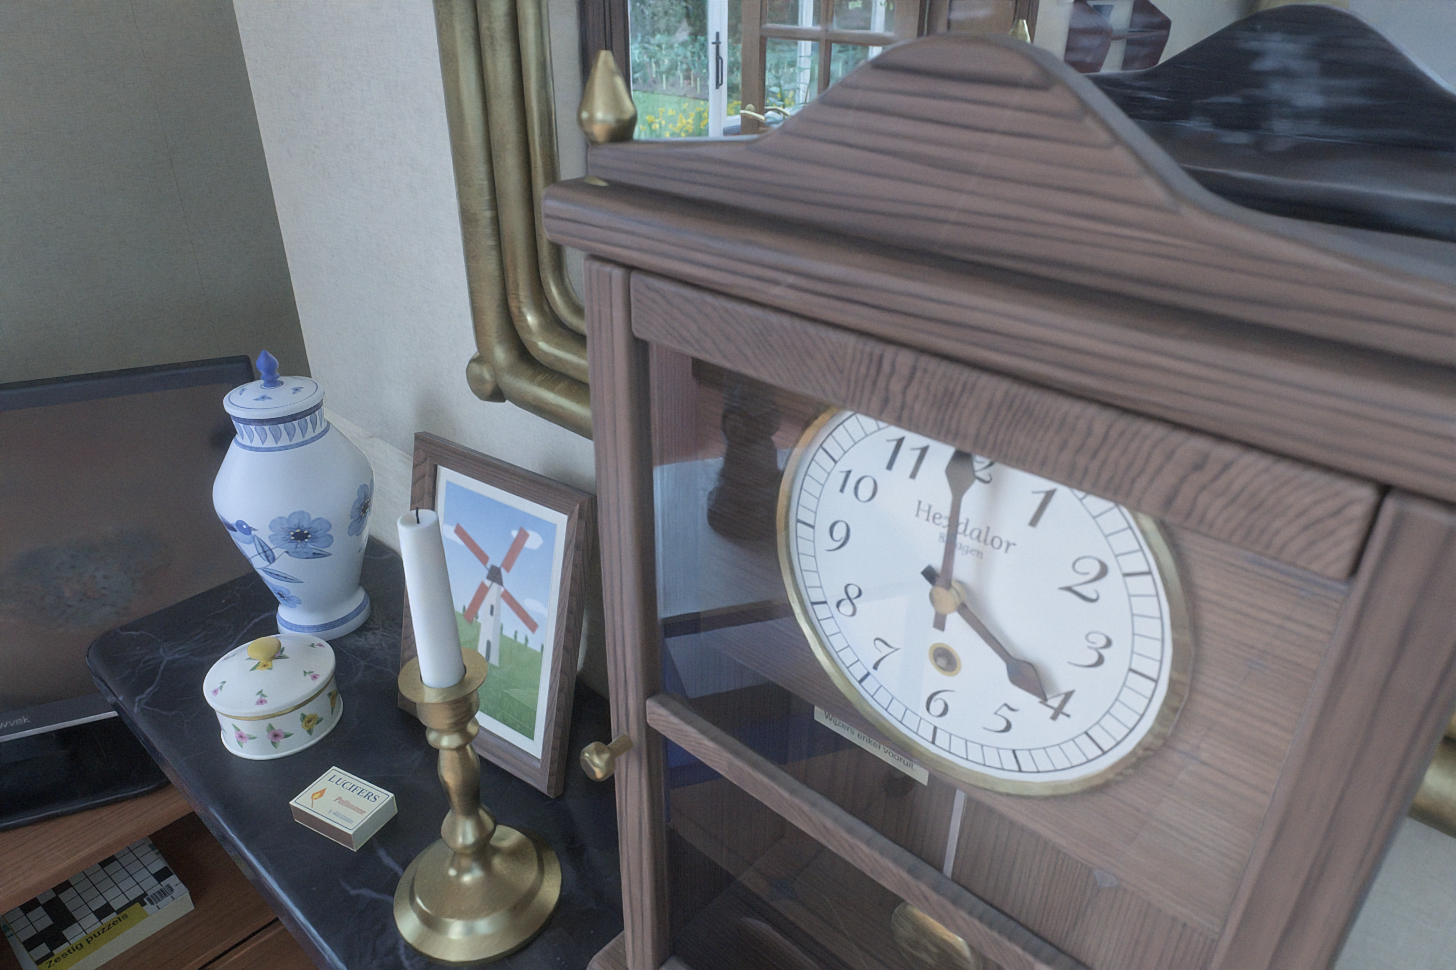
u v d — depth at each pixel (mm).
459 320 713
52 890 1449
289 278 1619
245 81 1471
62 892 1446
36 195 1326
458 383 746
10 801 1234
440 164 660
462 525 675
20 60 1266
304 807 633
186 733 714
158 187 1432
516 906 567
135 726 738
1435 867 371
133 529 1184
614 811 653
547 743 653
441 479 679
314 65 727
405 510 895
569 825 642
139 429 1136
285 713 680
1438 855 369
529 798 662
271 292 1605
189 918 1451
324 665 708
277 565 758
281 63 760
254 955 1443
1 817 1211
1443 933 378
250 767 685
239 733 682
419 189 688
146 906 1426
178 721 725
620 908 587
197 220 1486
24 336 1369
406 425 831
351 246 786
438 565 476
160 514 1188
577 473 678
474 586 678
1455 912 372
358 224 766
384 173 713
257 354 1621
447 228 681
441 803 658
